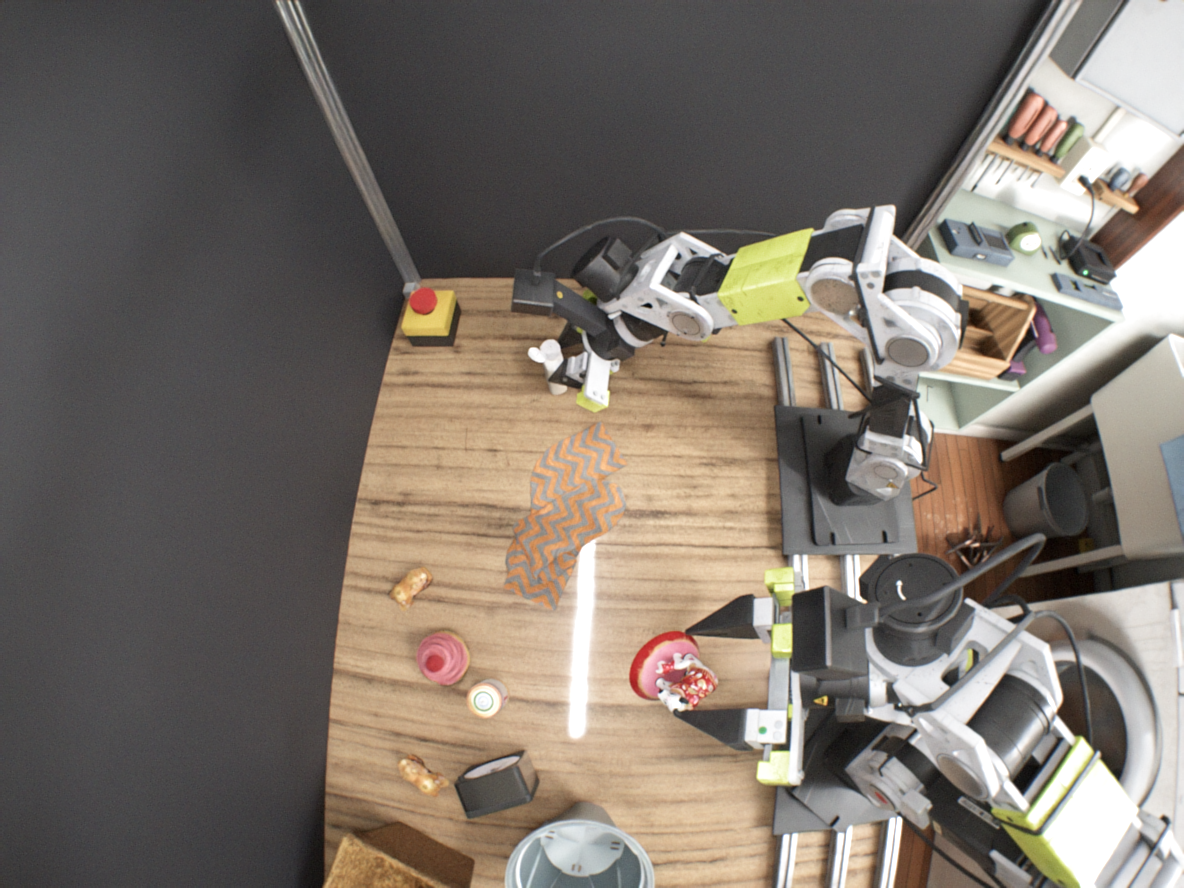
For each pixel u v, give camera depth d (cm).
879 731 43.5
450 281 75.9
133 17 17.3
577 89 43.7
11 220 14.4
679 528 61.5
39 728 16.1
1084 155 54.3
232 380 37.3
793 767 26.6
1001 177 66.8
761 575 59.1
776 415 63.8
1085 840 14.6
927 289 29.5
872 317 31.4
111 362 23.8
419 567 60.3
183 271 29.5
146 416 27.6
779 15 33.0
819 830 45.2
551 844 47.4
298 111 39.1
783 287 34.6
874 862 44.7
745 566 59.6
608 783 50.8
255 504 41.6
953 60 32.1
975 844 24.4
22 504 17.3
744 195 55.9
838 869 43.4
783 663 32.0
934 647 22.7
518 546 60.7
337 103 43.2
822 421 62.4
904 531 57.7
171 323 29.2
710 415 66.8
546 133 49.5
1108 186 58.0
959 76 33.5
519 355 70.6
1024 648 20.9
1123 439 91.5
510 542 61.3
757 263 37.8
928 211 50.1
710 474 63.9
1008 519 142.8
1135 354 91.3
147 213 24.6
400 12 34.4
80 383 21.4
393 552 61.0
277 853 37.3
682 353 70.2
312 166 44.1
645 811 49.4
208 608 34.2
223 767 32.7
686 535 61.2
